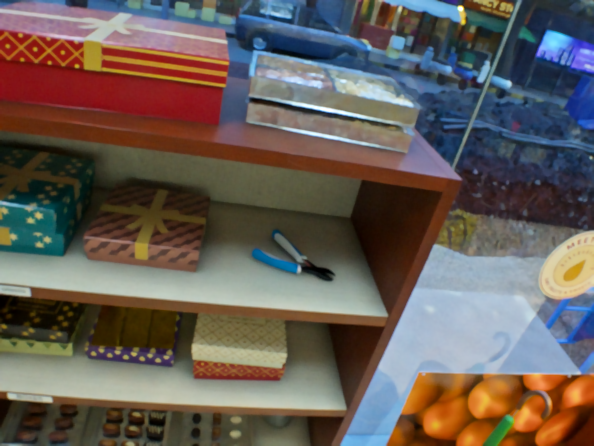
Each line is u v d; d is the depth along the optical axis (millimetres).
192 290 763
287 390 980
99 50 550
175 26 739
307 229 1020
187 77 592
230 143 592
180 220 844
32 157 825
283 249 930
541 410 1845
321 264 912
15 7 647
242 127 655
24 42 526
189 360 993
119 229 778
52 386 855
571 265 1395
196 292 761
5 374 850
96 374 905
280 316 780
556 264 1384
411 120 687
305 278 861
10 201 689
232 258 866
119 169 971
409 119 686
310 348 1105
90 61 555
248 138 621
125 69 570
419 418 1738
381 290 862
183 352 1008
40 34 525
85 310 1009
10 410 1093
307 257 923
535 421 1877
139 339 955
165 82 593
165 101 608
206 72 593
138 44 566
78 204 816
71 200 771
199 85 604
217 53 611
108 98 590
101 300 715
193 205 902
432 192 704
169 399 895
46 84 563
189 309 747
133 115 608
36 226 713
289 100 659
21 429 1055
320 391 996
